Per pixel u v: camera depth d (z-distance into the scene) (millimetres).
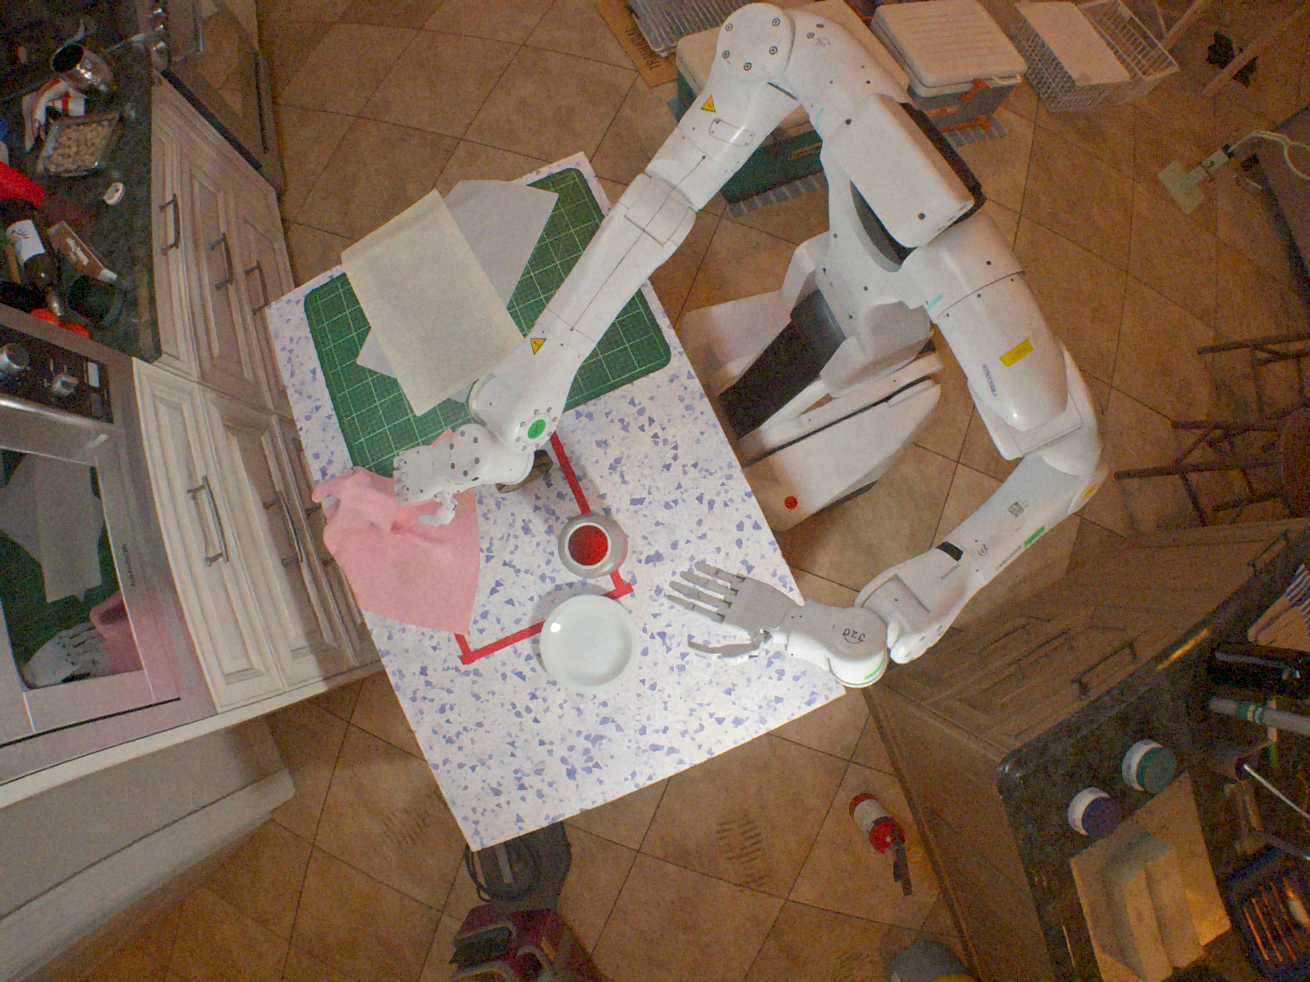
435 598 1068
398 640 1060
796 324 1030
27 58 1035
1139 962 724
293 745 1707
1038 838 817
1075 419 548
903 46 1604
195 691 795
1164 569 1275
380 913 1640
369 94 1983
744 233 1895
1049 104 1976
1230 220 1929
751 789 1695
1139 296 1877
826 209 1906
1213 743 821
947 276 539
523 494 1091
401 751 1709
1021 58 1597
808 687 1049
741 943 1633
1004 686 1183
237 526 1096
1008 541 747
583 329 788
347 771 1699
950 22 1615
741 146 700
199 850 1175
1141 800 818
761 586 850
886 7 1615
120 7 1051
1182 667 845
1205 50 2051
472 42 2006
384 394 1111
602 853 1673
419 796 1692
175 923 1609
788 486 1419
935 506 1791
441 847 1672
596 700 1048
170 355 1030
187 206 1212
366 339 1123
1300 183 1723
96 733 563
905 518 1787
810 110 602
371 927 1632
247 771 1533
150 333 935
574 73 1978
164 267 1065
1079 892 798
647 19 1953
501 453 818
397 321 1126
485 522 1085
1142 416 1823
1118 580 1391
